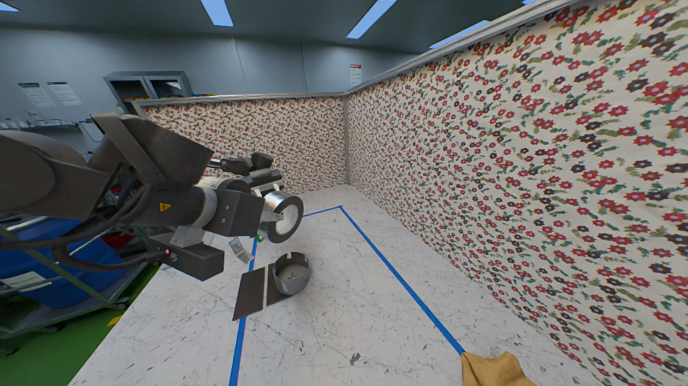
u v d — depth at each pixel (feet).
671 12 0.494
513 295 1.130
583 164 0.733
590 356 0.833
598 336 0.794
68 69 6.528
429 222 1.749
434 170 1.540
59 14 5.477
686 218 0.545
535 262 0.977
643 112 0.576
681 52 0.495
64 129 7.185
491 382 0.793
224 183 0.698
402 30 9.035
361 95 2.444
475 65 1.039
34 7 5.062
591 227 0.750
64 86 6.669
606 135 0.660
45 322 2.867
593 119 0.680
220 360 1.040
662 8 0.504
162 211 0.493
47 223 2.811
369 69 11.566
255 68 9.062
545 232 0.907
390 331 1.125
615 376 0.765
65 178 0.350
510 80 0.901
